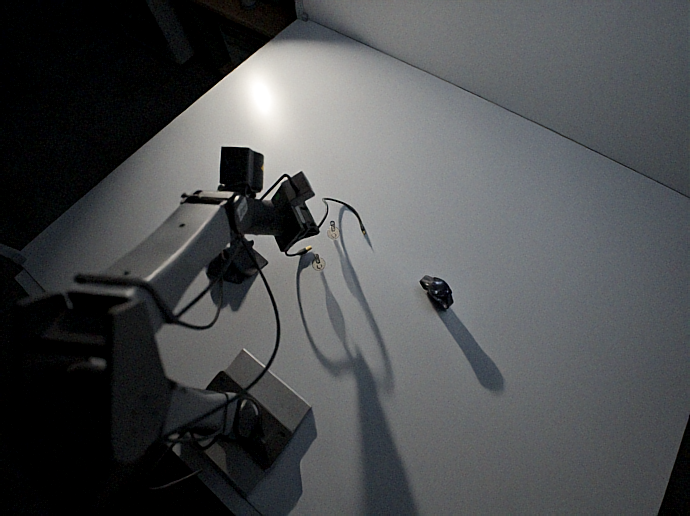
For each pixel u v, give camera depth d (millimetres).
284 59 952
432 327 634
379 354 617
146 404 234
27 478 1148
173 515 1095
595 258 679
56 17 2263
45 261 716
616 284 655
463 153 796
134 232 738
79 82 1973
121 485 1134
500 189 752
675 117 630
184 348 632
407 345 622
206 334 642
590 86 685
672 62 569
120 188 788
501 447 550
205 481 546
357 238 714
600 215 718
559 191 746
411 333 630
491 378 594
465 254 691
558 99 748
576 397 576
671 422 554
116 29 2172
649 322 623
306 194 479
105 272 252
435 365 606
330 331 637
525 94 788
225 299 669
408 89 888
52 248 729
